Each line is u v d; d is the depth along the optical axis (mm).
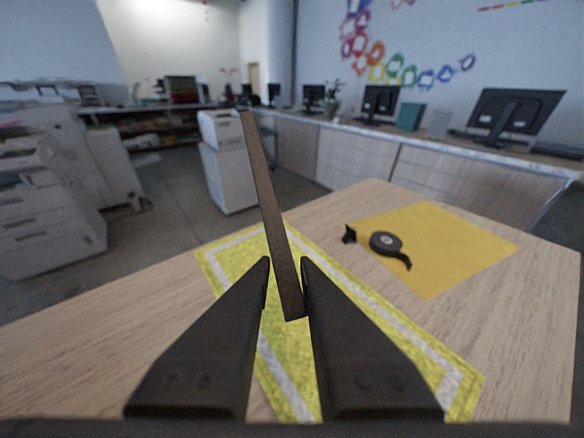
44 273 1624
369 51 4844
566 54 2777
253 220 2287
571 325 373
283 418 265
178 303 408
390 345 65
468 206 1584
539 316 389
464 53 3587
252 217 2338
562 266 499
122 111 4327
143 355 329
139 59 7252
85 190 1907
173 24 7361
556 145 1438
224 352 62
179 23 7446
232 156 2007
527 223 1348
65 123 1870
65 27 4633
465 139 1733
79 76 5114
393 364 58
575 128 2925
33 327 363
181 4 7241
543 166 1200
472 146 1551
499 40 3217
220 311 81
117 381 299
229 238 574
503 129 1470
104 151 2147
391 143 1900
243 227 2175
